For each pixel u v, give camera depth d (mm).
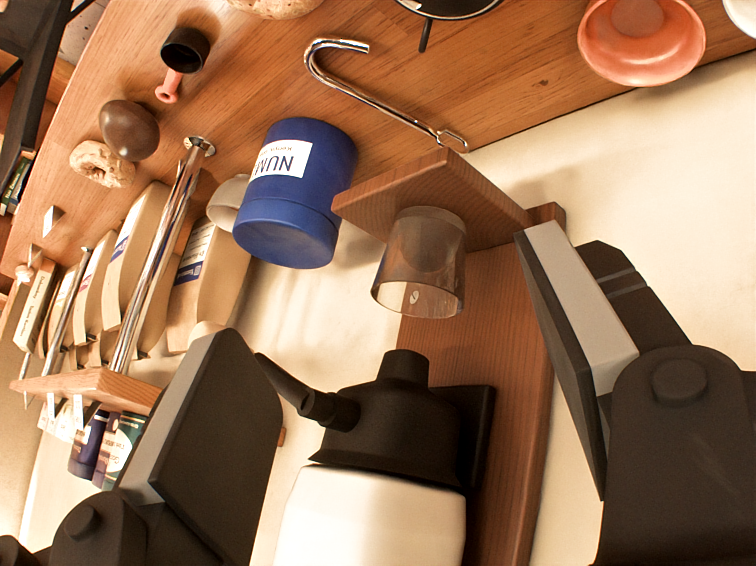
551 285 64
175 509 64
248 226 495
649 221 349
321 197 500
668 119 363
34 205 843
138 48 454
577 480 318
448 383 407
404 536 283
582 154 417
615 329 53
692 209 325
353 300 578
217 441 77
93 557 51
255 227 495
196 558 64
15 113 1043
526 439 338
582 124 429
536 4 344
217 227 709
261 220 478
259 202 487
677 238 328
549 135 454
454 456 337
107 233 885
